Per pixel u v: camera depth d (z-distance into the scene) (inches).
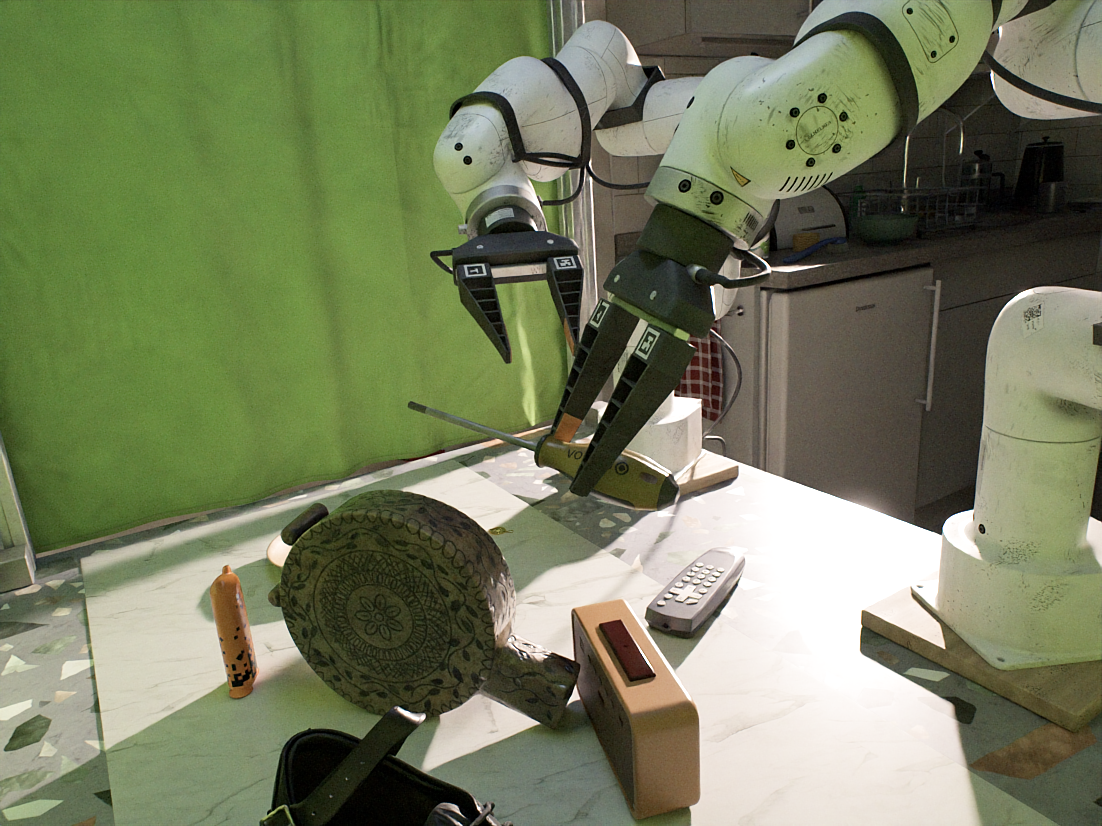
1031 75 20.74
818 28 17.06
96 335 37.69
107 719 25.50
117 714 25.71
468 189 29.84
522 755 22.66
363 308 44.73
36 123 34.70
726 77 18.46
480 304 26.25
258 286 41.24
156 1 35.82
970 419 90.33
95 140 36.00
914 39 16.71
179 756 23.59
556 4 44.71
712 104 18.46
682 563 33.01
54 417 37.27
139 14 35.58
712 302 19.06
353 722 24.53
